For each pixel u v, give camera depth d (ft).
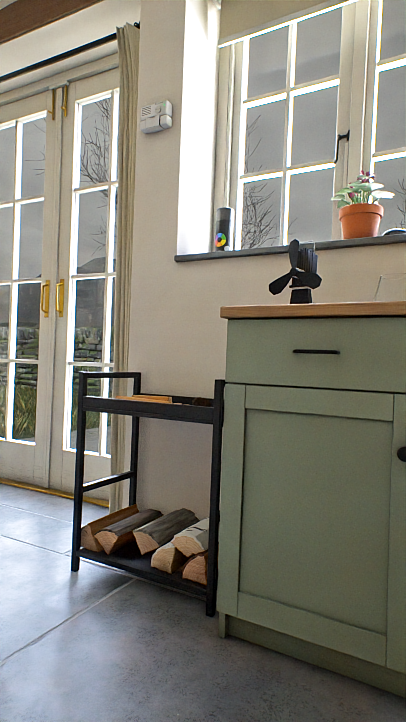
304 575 3.427
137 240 5.843
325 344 3.354
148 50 5.807
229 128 6.208
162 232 5.664
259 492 3.605
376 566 3.191
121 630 3.832
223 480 3.726
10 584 4.540
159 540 4.493
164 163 5.666
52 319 7.762
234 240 6.223
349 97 5.540
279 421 3.537
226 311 3.692
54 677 3.257
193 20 5.710
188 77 5.654
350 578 3.272
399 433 3.110
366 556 3.223
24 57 7.374
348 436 3.292
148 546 4.505
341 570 3.301
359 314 3.206
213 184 6.285
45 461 7.780
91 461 7.353
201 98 5.935
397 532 3.107
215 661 3.484
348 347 3.277
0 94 8.407
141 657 3.499
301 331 3.441
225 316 3.696
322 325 3.367
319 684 3.289
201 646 3.658
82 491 4.879
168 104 5.539
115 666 3.389
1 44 7.112
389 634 3.123
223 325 5.244
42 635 3.740
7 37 6.979
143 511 5.382
